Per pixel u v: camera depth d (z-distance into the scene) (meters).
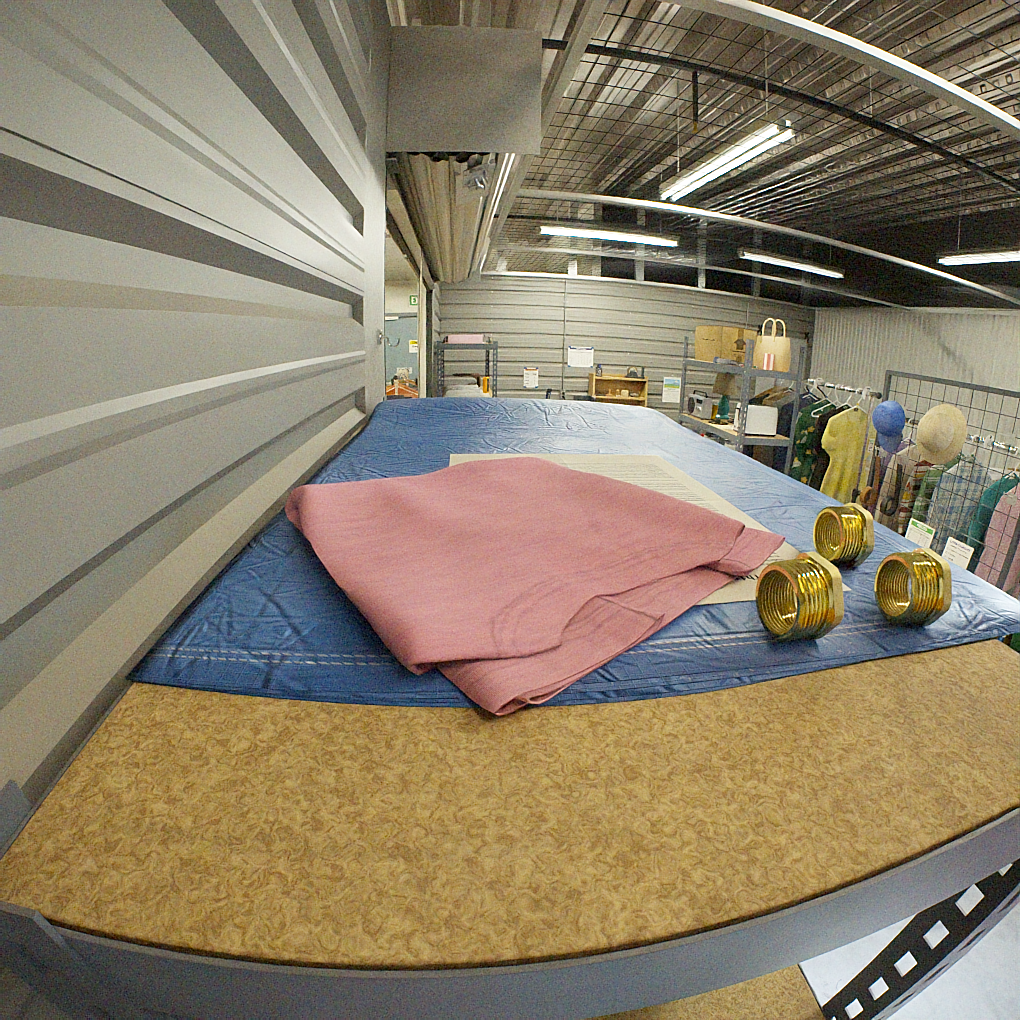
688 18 1.662
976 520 1.632
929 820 0.098
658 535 0.272
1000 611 0.195
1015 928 0.991
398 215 1.203
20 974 0.072
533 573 0.227
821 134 2.461
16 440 0.122
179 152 0.200
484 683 0.158
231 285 0.327
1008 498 1.409
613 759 0.135
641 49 1.901
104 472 0.175
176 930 0.075
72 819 0.093
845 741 0.132
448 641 0.169
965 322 3.258
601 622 0.195
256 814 0.109
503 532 0.271
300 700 0.154
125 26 0.133
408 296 7.560
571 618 0.199
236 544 0.318
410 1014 0.083
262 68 0.276
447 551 0.248
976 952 0.967
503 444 0.532
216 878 0.089
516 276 4.951
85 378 0.159
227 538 0.312
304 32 0.341
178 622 0.189
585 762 0.134
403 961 0.078
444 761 0.134
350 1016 0.082
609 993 0.087
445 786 0.125
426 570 0.227
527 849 0.106
